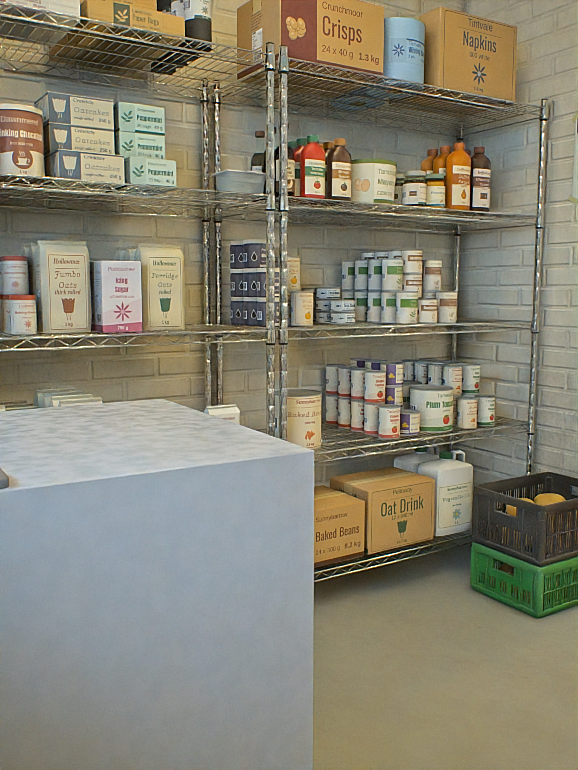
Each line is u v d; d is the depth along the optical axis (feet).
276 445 2.912
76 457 2.704
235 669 2.744
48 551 2.350
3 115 5.836
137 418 3.522
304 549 2.844
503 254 9.632
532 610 7.833
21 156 5.899
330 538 7.873
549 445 9.212
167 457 2.704
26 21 6.002
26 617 2.337
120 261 6.574
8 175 5.725
